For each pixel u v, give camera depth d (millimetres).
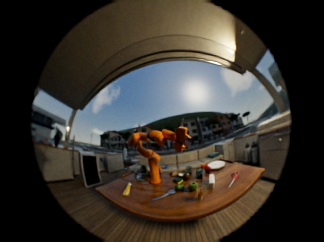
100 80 576
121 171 1859
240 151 765
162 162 1850
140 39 251
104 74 520
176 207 136
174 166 1545
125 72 678
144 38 248
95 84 583
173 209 124
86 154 642
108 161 1553
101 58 276
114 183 328
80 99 628
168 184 420
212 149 1624
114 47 237
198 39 211
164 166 1556
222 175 259
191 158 1718
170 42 320
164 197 242
